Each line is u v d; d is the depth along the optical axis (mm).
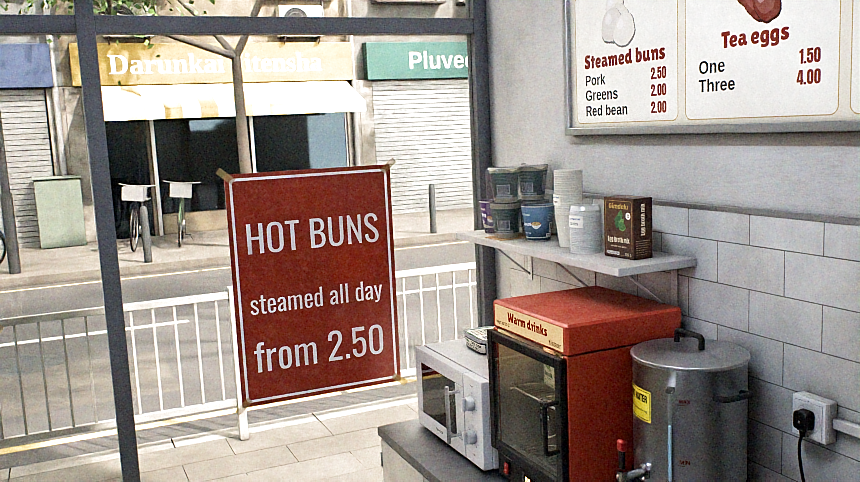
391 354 2925
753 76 1819
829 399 1731
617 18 2223
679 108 2041
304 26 2654
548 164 2637
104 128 2449
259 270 2704
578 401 1978
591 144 2417
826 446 1754
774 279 1837
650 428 1834
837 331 1700
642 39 2140
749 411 1945
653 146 2170
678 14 2011
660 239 2172
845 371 1692
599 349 1986
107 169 2465
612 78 2269
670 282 2153
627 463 2058
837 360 1707
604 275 2413
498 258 3001
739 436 1808
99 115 2440
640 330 2029
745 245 1905
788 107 1741
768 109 1790
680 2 2001
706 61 1942
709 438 1778
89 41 2408
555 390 1975
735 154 1913
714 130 1922
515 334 2172
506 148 2869
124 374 2549
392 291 2900
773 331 1854
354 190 2803
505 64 2818
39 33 2365
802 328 1780
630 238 2066
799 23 1695
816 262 1730
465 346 2688
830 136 1676
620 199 2083
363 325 2870
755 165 1862
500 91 2867
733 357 1801
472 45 2911
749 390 1938
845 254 1664
